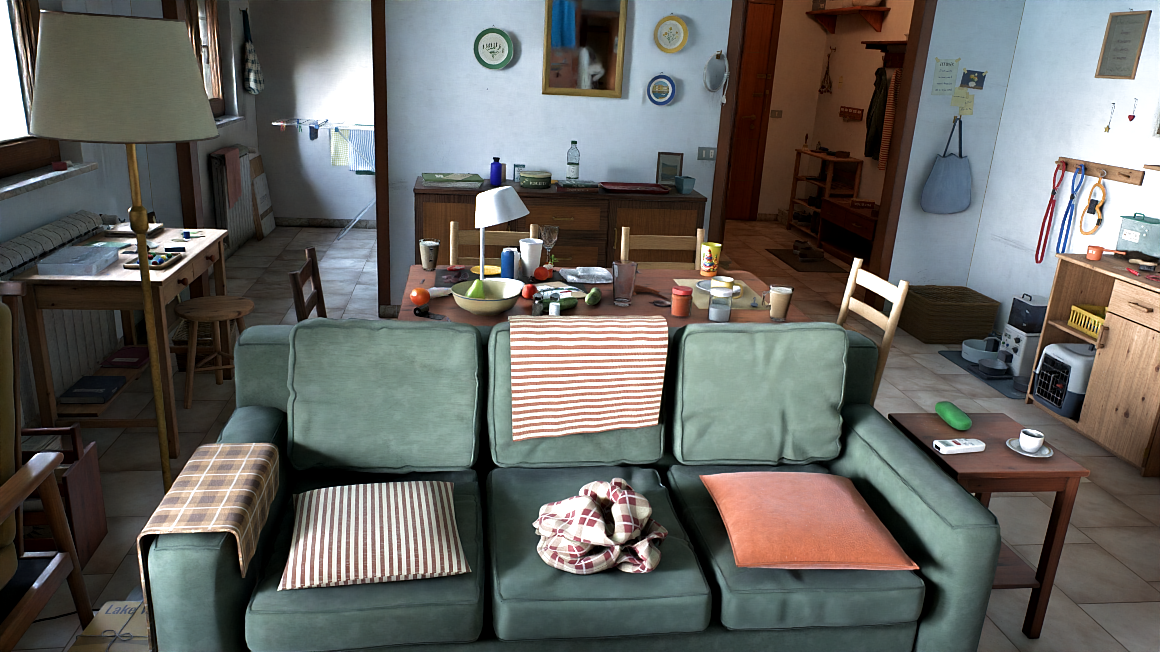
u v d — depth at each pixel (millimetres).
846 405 2579
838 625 1971
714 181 5076
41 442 2910
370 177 7332
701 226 4687
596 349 2260
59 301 3026
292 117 7094
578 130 4879
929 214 5339
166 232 3746
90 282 2991
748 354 2344
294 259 6281
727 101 4936
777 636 2010
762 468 2483
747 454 2391
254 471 1973
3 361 1924
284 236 6987
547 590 1879
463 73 4697
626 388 2288
